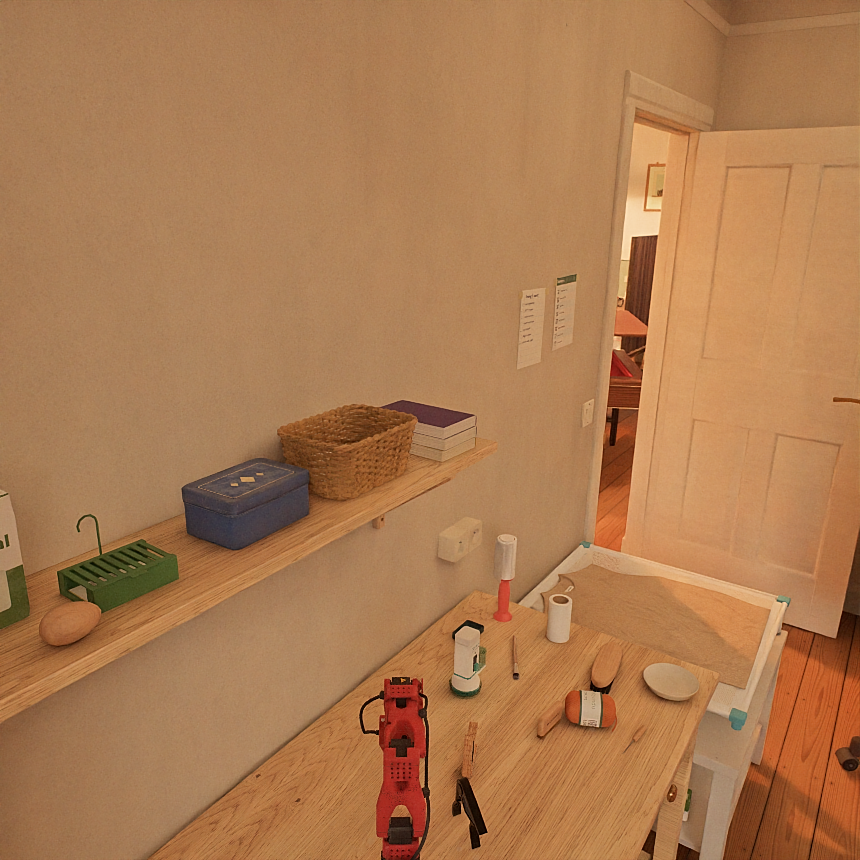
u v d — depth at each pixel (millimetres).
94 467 963
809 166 2754
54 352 890
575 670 1627
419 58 1376
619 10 2098
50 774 993
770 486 3122
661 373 3313
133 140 925
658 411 3368
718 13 2897
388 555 1602
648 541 3552
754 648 1982
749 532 3209
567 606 1702
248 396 1169
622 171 2301
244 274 1117
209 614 1185
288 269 1192
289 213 1171
